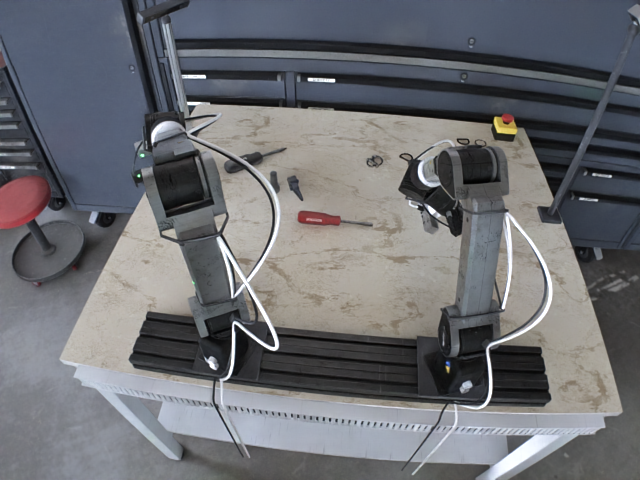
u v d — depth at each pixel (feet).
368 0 4.208
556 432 2.518
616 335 5.990
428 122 4.808
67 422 5.065
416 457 4.207
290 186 4.012
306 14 4.383
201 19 4.500
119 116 5.554
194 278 1.939
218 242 1.777
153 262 3.370
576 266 3.357
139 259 3.390
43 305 6.330
